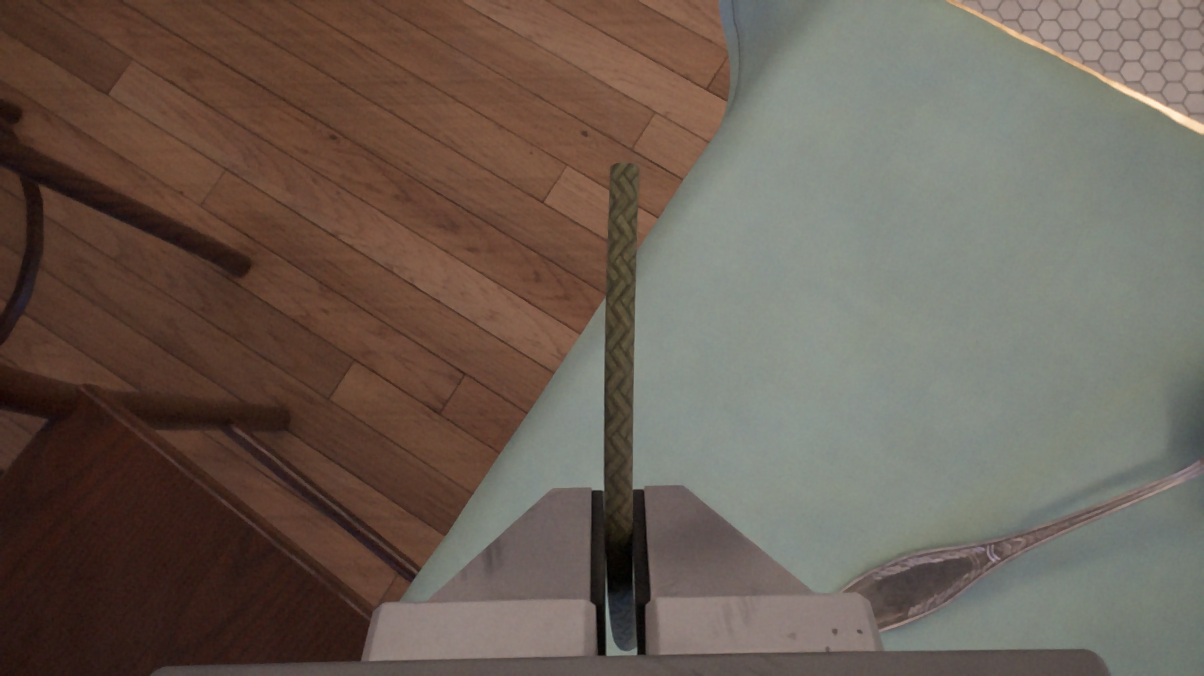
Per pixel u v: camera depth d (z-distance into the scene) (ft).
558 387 1.222
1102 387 1.157
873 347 1.184
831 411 1.175
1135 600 1.114
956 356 1.175
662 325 1.206
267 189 3.922
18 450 3.810
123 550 2.178
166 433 3.778
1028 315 1.175
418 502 3.660
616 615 0.542
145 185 3.964
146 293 3.883
